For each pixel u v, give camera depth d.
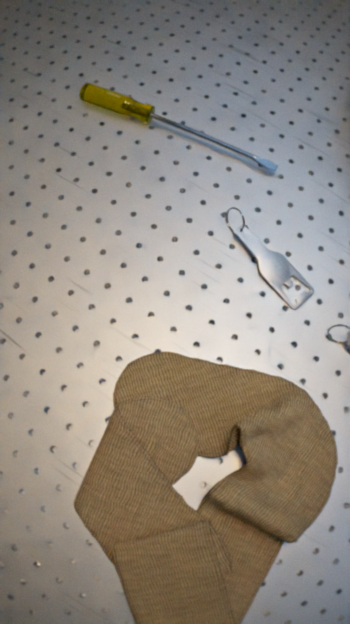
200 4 0.600
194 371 0.430
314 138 0.517
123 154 0.509
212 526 0.380
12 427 0.418
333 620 0.350
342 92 0.543
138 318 0.450
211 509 0.389
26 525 0.388
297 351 0.439
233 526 0.385
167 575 0.358
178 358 0.434
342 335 0.443
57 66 0.558
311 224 0.481
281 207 0.487
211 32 0.577
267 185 0.496
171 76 0.548
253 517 0.364
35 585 0.368
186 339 0.443
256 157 0.491
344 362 0.434
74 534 0.387
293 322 0.448
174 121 0.507
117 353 0.440
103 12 0.596
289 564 0.374
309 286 0.455
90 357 0.439
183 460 0.402
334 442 0.407
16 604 0.360
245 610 0.357
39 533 0.386
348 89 0.545
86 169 0.504
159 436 0.408
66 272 0.466
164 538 0.368
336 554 0.375
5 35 0.587
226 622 0.350
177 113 0.528
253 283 0.460
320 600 0.359
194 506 0.395
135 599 0.356
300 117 0.527
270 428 0.392
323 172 0.502
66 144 0.515
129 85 0.543
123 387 0.426
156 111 0.529
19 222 0.484
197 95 0.537
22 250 0.474
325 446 0.406
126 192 0.494
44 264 0.469
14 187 0.498
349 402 0.422
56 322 0.450
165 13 0.592
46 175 0.502
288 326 0.446
